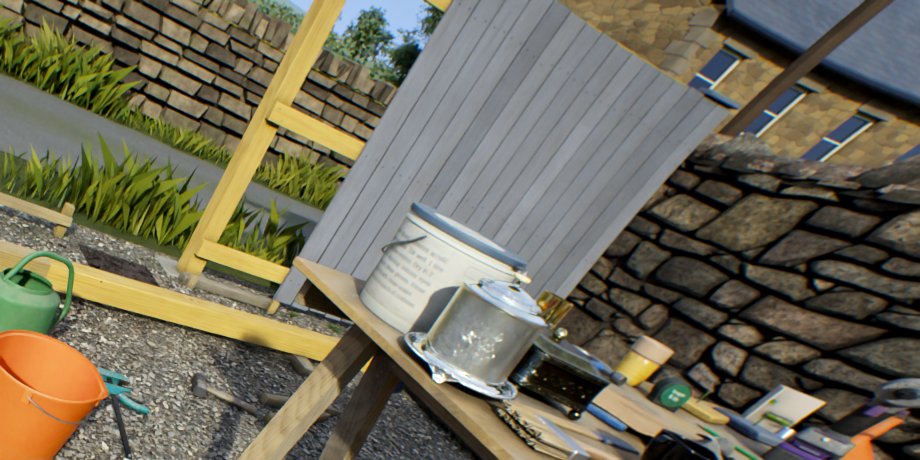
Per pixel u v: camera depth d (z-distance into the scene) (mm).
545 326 1138
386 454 2999
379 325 1322
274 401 2880
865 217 3762
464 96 3636
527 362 1303
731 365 3941
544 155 3998
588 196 4268
